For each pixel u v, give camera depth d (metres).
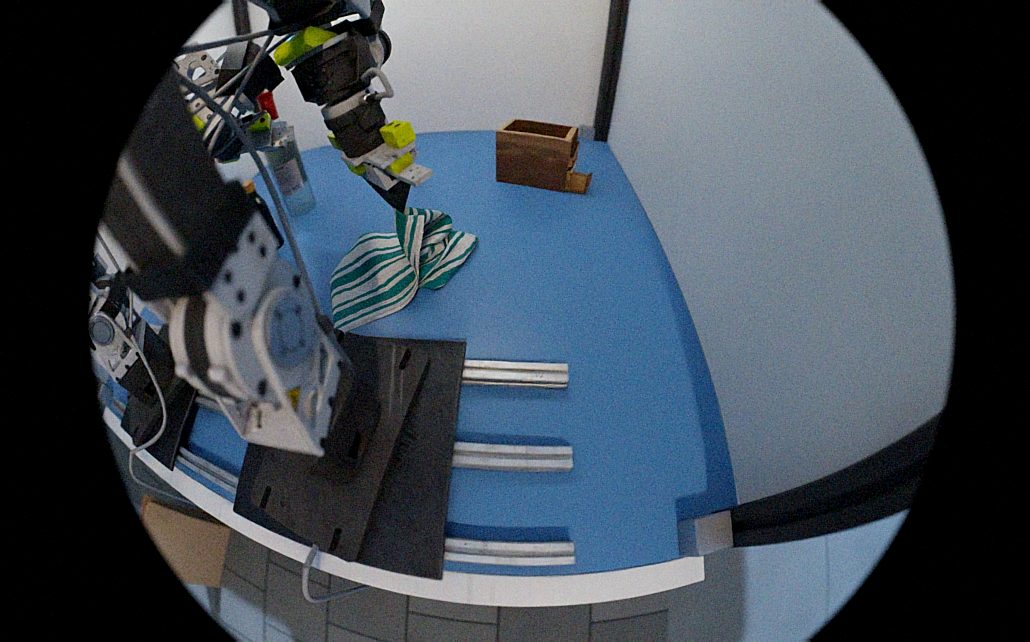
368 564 0.174
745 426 0.249
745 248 0.266
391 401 0.259
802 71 0.130
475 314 0.371
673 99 0.379
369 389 0.264
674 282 0.423
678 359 0.340
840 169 0.128
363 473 0.215
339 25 0.164
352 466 0.204
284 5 0.104
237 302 0.100
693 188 0.364
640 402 0.306
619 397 0.310
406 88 0.678
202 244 0.075
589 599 0.186
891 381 0.093
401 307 0.369
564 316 0.375
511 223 0.491
